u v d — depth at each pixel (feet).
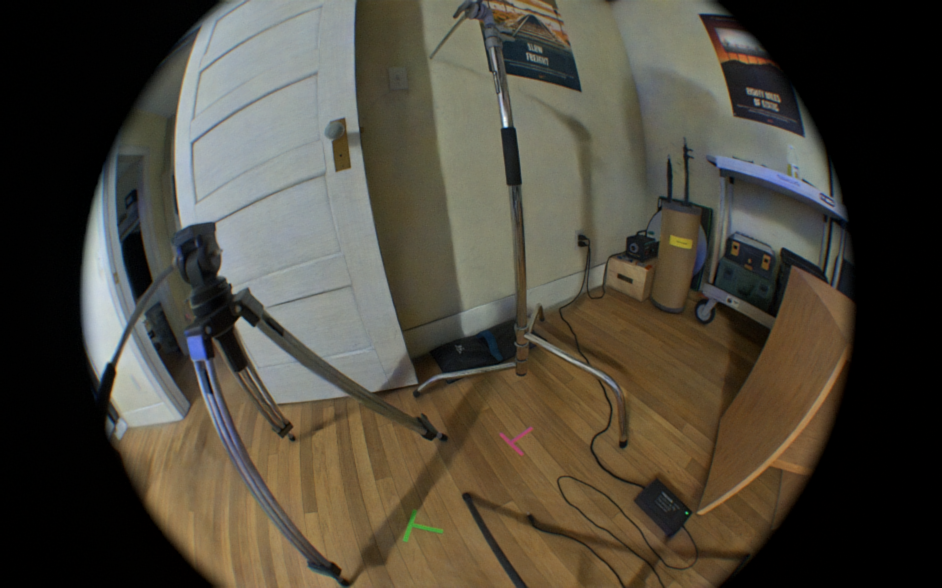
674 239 3.213
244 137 1.415
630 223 4.953
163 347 3.766
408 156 2.665
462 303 3.776
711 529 0.560
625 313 3.993
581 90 3.143
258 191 1.719
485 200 3.313
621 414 1.787
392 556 1.162
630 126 3.932
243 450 0.724
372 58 1.871
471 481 1.905
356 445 2.311
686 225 2.943
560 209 3.911
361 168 1.971
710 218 3.443
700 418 1.756
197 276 0.705
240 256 1.935
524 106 2.940
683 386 2.266
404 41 1.889
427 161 2.786
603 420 2.257
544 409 2.585
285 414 2.644
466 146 2.898
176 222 3.410
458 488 1.845
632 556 0.805
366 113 2.216
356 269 2.363
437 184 2.959
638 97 3.716
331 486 1.779
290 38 0.991
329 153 1.815
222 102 1.028
